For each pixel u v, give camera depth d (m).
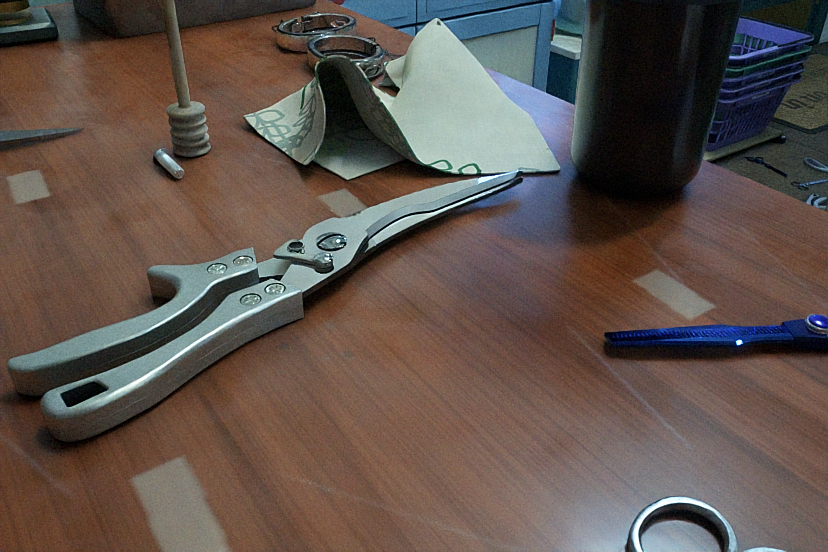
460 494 0.225
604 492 0.226
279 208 0.372
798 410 0.256
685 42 0.330
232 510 0.219
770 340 0.279
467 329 0.292
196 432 0.245
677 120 0.351
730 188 0.393
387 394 0.261
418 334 0.289
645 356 0.279
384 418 0.251
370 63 0.522
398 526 0.215
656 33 0.329
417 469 0.233
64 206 0.372
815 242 0.348
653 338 0.278
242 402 0.257
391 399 0.259
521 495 0.225
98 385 0.246
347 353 0.279
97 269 0.325
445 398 0.259
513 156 0.420
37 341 0.284
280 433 0.245
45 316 0.297
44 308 0.301
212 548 0.209
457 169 0.405
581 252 0.339
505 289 0.315
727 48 0.343
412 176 0.402
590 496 0.225
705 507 0.216
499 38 1.949
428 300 0.308
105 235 0.349
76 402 0.247
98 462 0.234
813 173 2.480
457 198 0.365
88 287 0.314
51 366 0.253
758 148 2.644
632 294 0.312
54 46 0.588
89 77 0.529
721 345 0.276
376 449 0.240
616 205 0.377
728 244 0.346
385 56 0.572
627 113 0.353
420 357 0.278
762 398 0.260
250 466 0.233
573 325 0.294
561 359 0.277
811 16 3.566
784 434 0.246
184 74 0.402
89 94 0.501
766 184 2.411
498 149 0.428
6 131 0.433
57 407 0.235
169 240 0.346
